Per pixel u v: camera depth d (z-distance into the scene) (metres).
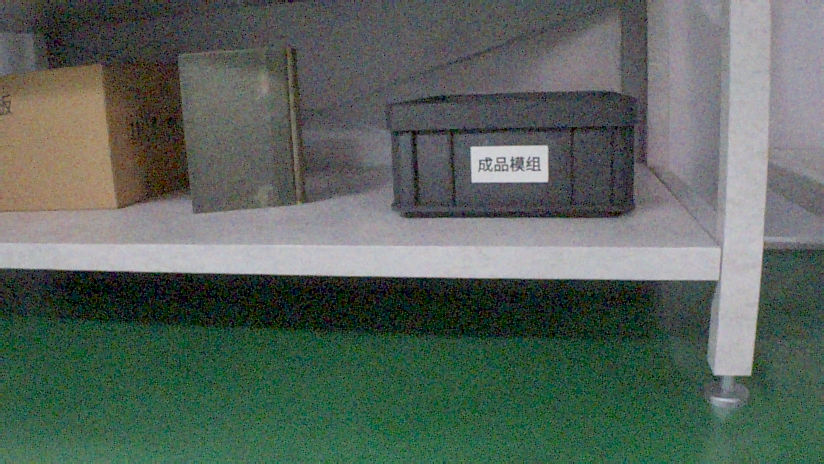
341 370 0.739
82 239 0.739
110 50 1.328
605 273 0.605
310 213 0.822
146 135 0.997
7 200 0.963
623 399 0.636
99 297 1.040
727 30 0.542
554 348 0.769
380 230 0.710
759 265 0.571
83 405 0.668
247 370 0.748
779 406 0.594
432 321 0.877
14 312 0.978
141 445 0.588
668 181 0.954
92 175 0.923
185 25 1.282
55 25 1.213
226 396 0.685
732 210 0.566
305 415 0.639
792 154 1.027
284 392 0.690
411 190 0.751
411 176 0.740
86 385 0.717
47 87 0.907
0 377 0.740
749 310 0.582
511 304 0.926
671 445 0.548
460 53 1.187
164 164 1.048
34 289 1.099
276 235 0.710
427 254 0.636
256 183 0.866
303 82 1.259
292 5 1.230
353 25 1.215
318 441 0.590
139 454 0.573
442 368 0.732
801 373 0.656
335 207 0.853
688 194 0.847
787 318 0.809
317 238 0.687
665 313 0.857
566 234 0.654
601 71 1.144
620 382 0.672
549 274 0.616
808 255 1.079
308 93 1.262
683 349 0.741
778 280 0.959
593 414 0.612
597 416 0.607
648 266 0.595
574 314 0.874
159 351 0.811
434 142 0.733
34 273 1.204
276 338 0.841
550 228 0.682
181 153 1.099
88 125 0.907
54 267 0.732
